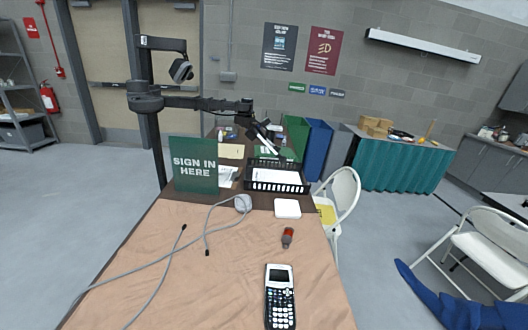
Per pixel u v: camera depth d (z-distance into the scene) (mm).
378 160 2192
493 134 2409
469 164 2586
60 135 2684
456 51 2037
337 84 2379
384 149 2109
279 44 2160
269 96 2467
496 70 2209
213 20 2025
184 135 2879
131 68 2253
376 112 2547
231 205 814
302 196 929
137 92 643
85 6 1980
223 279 510
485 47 2081
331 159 2304
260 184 980
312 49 2182
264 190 923
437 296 1057
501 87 2316
